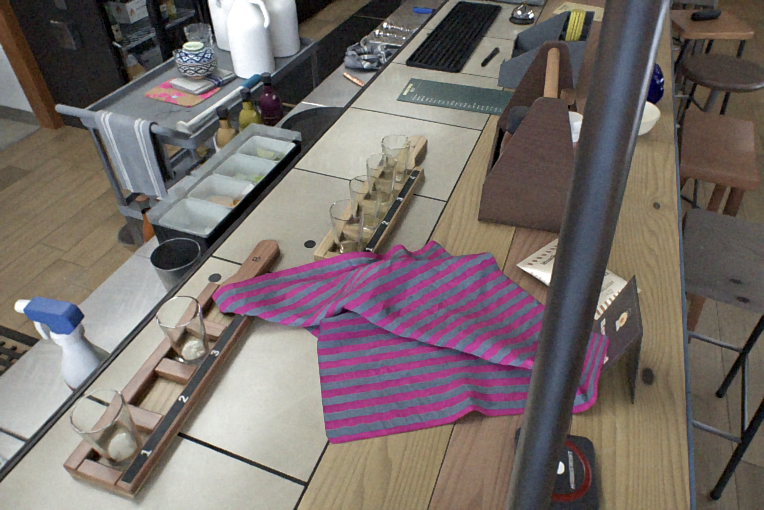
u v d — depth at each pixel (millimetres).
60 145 3242
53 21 2812
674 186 1085
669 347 780
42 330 804
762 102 3651
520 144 878
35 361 1045
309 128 1722
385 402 710
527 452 212
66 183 2940
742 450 1508
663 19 154
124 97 1829
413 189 1058
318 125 1737
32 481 634
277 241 959
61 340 787
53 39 2986
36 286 2347
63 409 705
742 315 2214
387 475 638
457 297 848
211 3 2023
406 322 793
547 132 852
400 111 1330
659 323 815
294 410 704
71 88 3189
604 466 646
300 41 2182
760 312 1251
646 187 1083
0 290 2329
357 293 790
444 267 874
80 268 2432
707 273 1311
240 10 1802
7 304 2268
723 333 2143
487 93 1398
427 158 1166
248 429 684
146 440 666
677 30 2618
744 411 1568
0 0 2882
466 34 1706
